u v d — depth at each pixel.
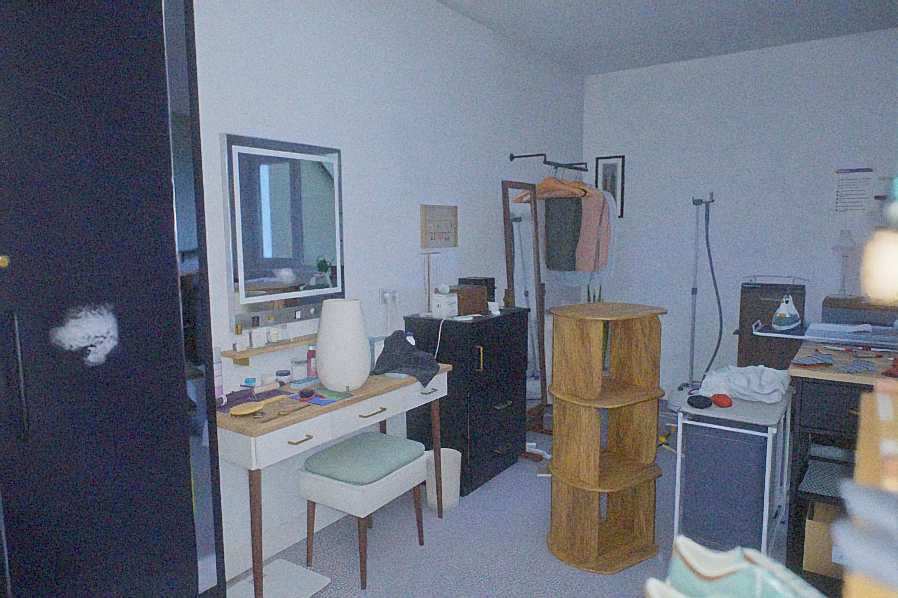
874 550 0.389
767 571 0.832
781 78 4.148
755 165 4.294
